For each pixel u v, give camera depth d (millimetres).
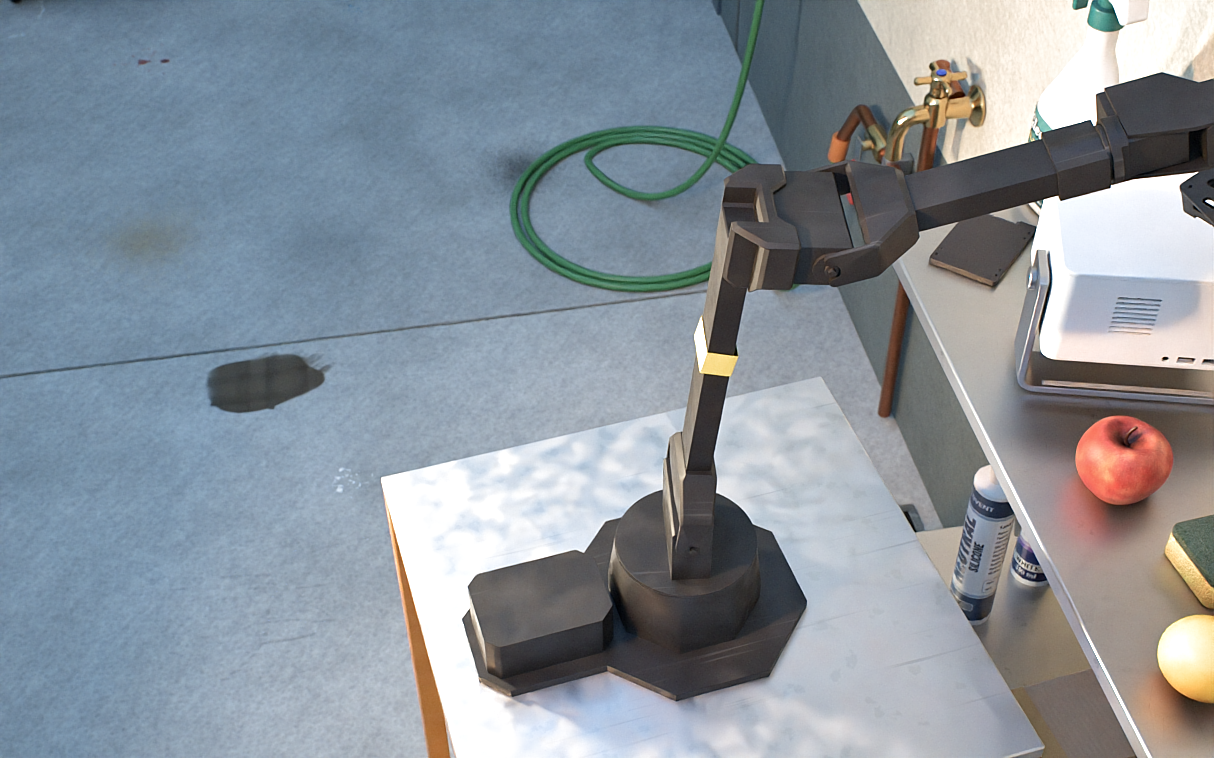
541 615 1310
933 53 2221
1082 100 1458
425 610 1383
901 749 1275
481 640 1314
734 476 1495
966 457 2296
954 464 2353
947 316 1456
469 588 1332
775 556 1411
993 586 1701
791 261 1057
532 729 1293
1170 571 1235
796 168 3056
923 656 1341
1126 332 1288
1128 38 1649
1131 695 1152
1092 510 1281
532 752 1277
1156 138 1048
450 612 1381
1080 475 1283
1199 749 1120
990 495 1596
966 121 2126
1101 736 1607
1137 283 1250
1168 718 1138
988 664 1335
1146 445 1254
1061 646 1721
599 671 1330
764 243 1048
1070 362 1396
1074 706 1633
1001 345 1426
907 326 2490
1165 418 1356
